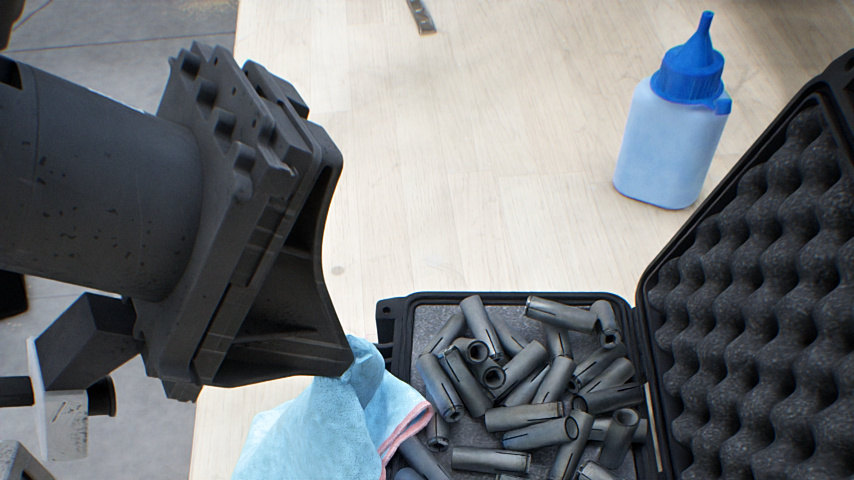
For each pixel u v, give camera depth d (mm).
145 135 196
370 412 381
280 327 269
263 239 212
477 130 634
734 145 605
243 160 192
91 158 184
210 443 463
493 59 695
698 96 489
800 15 713
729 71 665
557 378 365
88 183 185
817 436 262
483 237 558
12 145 172
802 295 287
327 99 671
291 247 233
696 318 354
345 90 678
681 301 368
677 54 485
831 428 256
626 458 360
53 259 194
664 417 362
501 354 388
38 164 176
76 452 268
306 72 698
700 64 477
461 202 582
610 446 340
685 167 528
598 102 648
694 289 369
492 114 646
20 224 182
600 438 358
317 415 327
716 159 596
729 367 320
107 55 2432
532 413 350
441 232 563
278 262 248
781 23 706
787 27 702
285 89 224
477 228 564
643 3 739
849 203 274
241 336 250
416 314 421
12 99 172
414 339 410
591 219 563
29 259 192
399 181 600
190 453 1526
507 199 581
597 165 599
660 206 563
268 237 212
